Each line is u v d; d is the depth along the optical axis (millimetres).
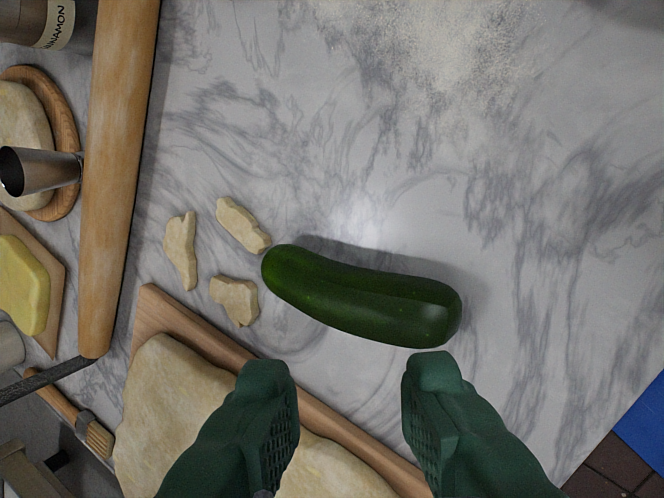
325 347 345
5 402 433
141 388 415
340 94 289
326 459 323
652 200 219
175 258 391
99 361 518
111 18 317
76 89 421
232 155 346
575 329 252
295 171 320
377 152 286
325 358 348
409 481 316
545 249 250
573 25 218
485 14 236
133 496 477
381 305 258
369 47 272
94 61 334
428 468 116
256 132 329
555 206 242
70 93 427
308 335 351
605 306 241
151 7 326
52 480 574
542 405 271
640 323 234
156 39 356
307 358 357
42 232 514
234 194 354
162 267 420
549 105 232
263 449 107
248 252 361
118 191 380
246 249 361
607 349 246
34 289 513
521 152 244
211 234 377
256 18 306
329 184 309
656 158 214
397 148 279
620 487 1119
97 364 522
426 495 311
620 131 219
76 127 434
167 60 356
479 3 236
